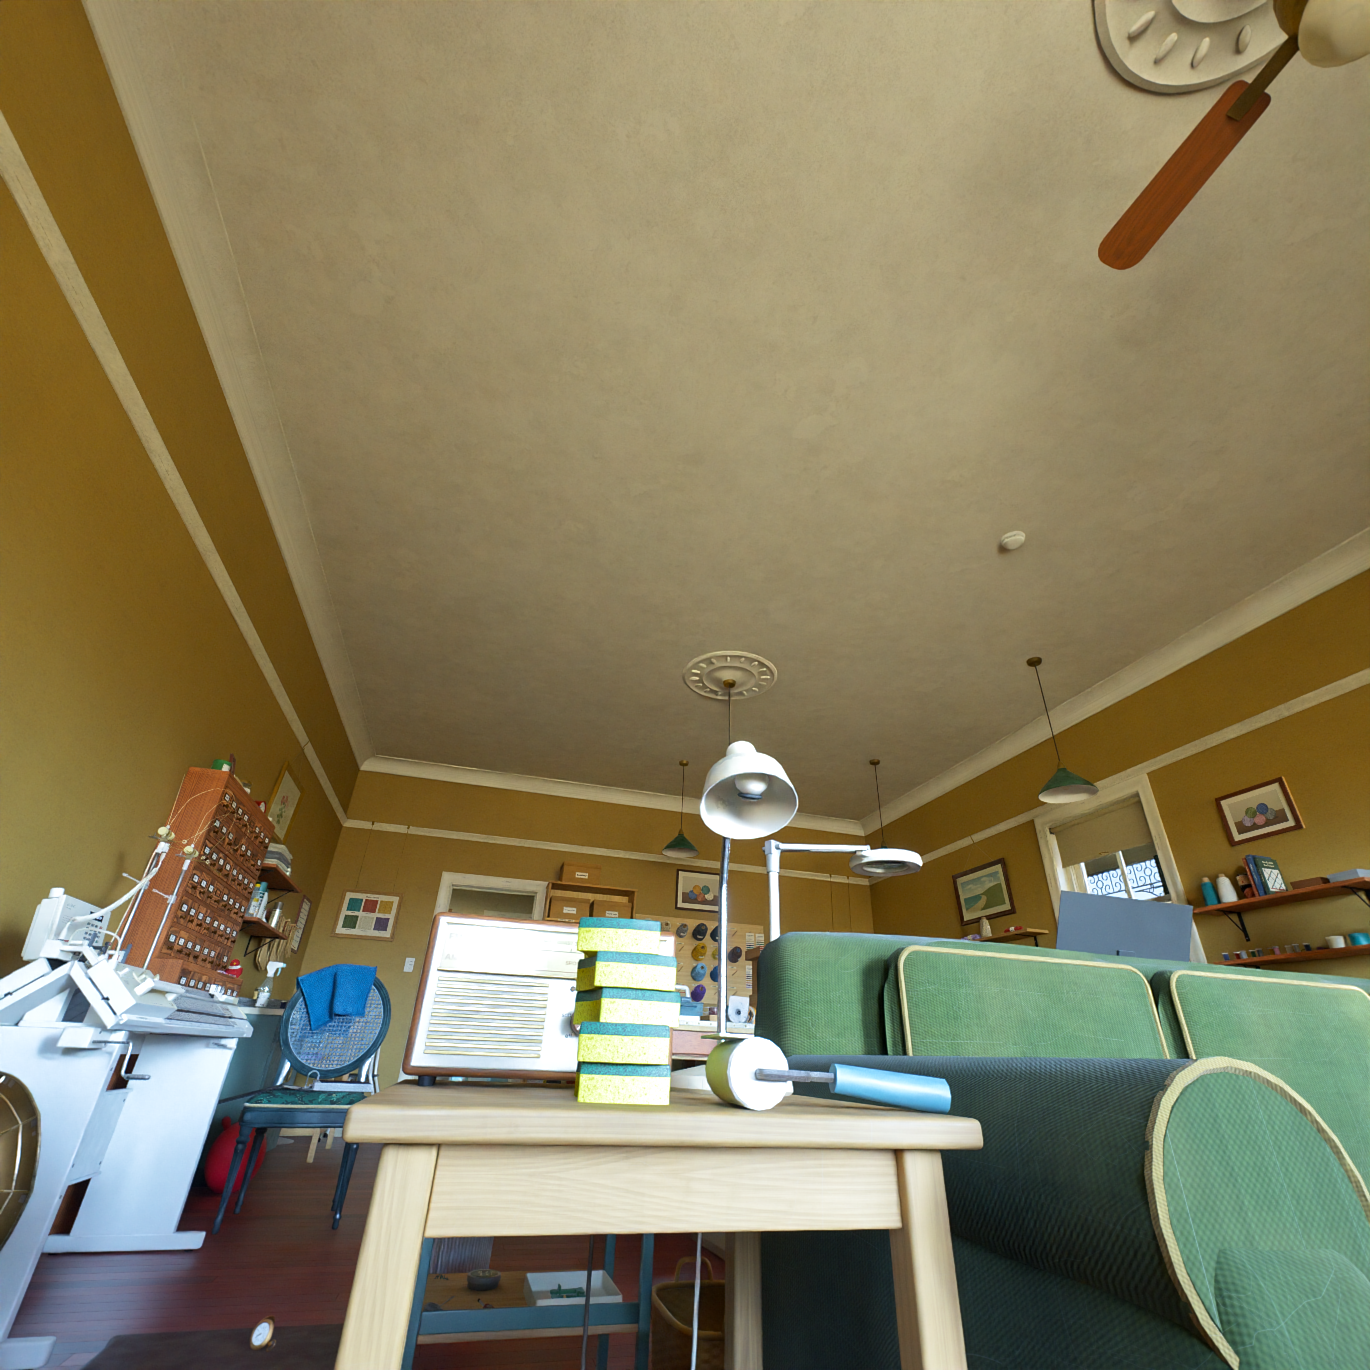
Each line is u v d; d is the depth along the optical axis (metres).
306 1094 2.809
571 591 4.248
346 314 2.698
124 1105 2.427
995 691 5.161
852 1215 0.485
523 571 4.090
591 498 3.534
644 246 2.430
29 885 2.224
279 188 2.311
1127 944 1.961
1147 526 3.565
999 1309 0.521
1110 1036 1.073
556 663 5.036
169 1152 2.404
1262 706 3.995
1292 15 1.482
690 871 7.235
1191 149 1.717
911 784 6.905
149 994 1.807
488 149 2.188
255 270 2.558
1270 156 2.129
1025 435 3.086
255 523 3.423
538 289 2.580
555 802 7.180
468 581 4.198
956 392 2.904
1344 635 3.655
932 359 2.774
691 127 2.116
